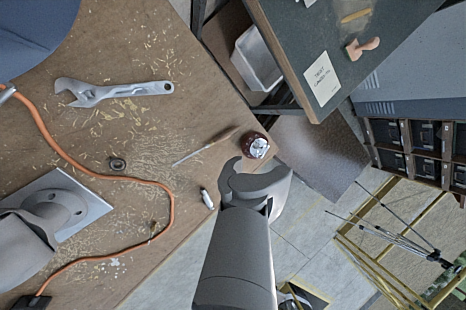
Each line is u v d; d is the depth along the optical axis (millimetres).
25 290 352
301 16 392
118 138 314
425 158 1516
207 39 888
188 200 414
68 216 299
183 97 329
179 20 285
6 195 285
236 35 930
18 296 351
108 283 417
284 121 962
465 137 1150
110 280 416
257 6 361
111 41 264
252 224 136
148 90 297
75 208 306
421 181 1723
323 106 509
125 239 391
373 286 4065
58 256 351
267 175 193
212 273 102
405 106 1241
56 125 276
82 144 298
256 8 367
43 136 275
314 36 421
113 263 401
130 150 329
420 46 915
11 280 207
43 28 149
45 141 279
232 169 209
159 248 434
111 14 254
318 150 1143
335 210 2273
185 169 383
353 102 1590
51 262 350
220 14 869
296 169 1132
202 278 106
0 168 271
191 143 367
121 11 256
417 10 507
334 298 3422
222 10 866
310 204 2029
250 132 395
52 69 252
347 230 2407
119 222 372
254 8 371
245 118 391
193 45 304
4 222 206
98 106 287
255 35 962
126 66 281
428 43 882
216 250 117
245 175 194
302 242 2262
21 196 285
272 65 1058
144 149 337
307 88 467
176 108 331
